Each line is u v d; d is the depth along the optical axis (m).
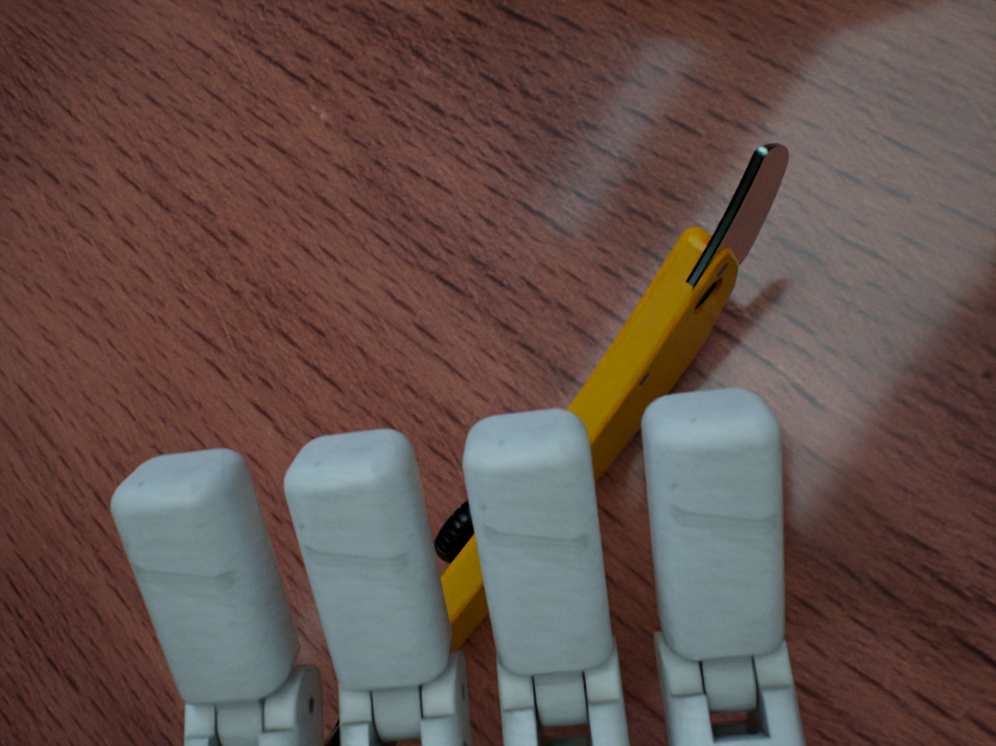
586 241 0.190
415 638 0.086
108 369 0.247
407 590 0.084
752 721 0.094
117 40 0.261
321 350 0.217
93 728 0.234
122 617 0.234
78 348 0.253
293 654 0.095
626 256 0.186
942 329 0.159
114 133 0.257
